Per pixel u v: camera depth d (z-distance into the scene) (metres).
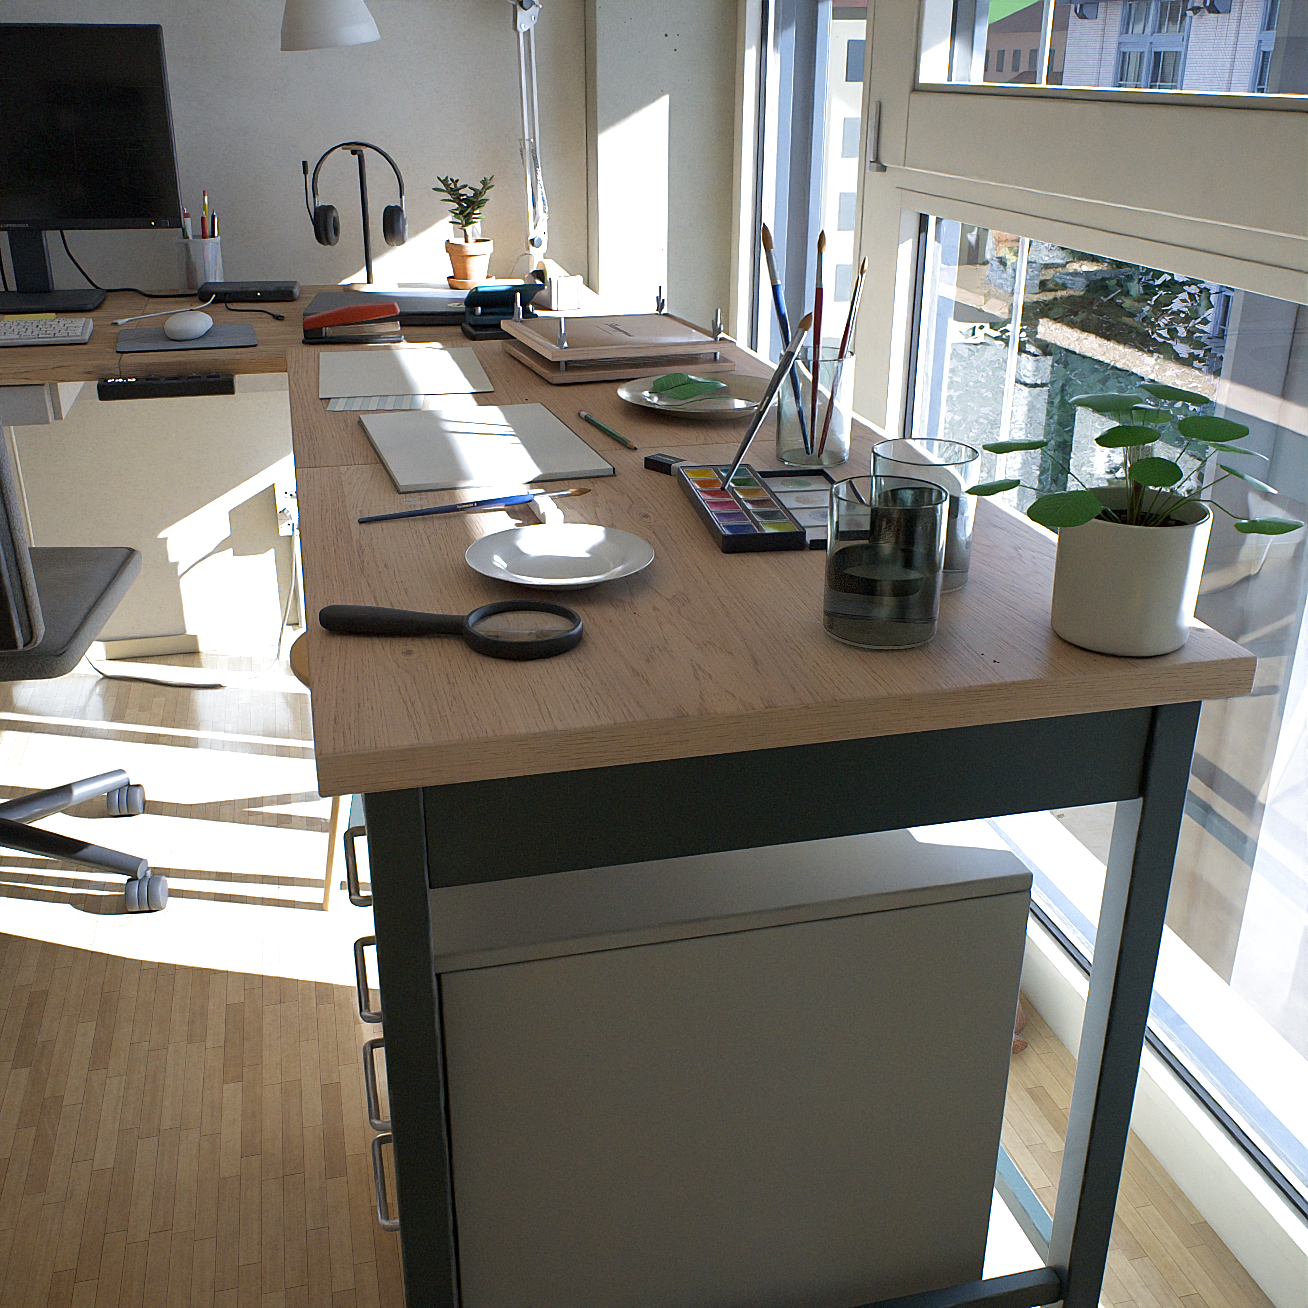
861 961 1.085
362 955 1.318
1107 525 0.942
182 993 1.864
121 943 1.968
